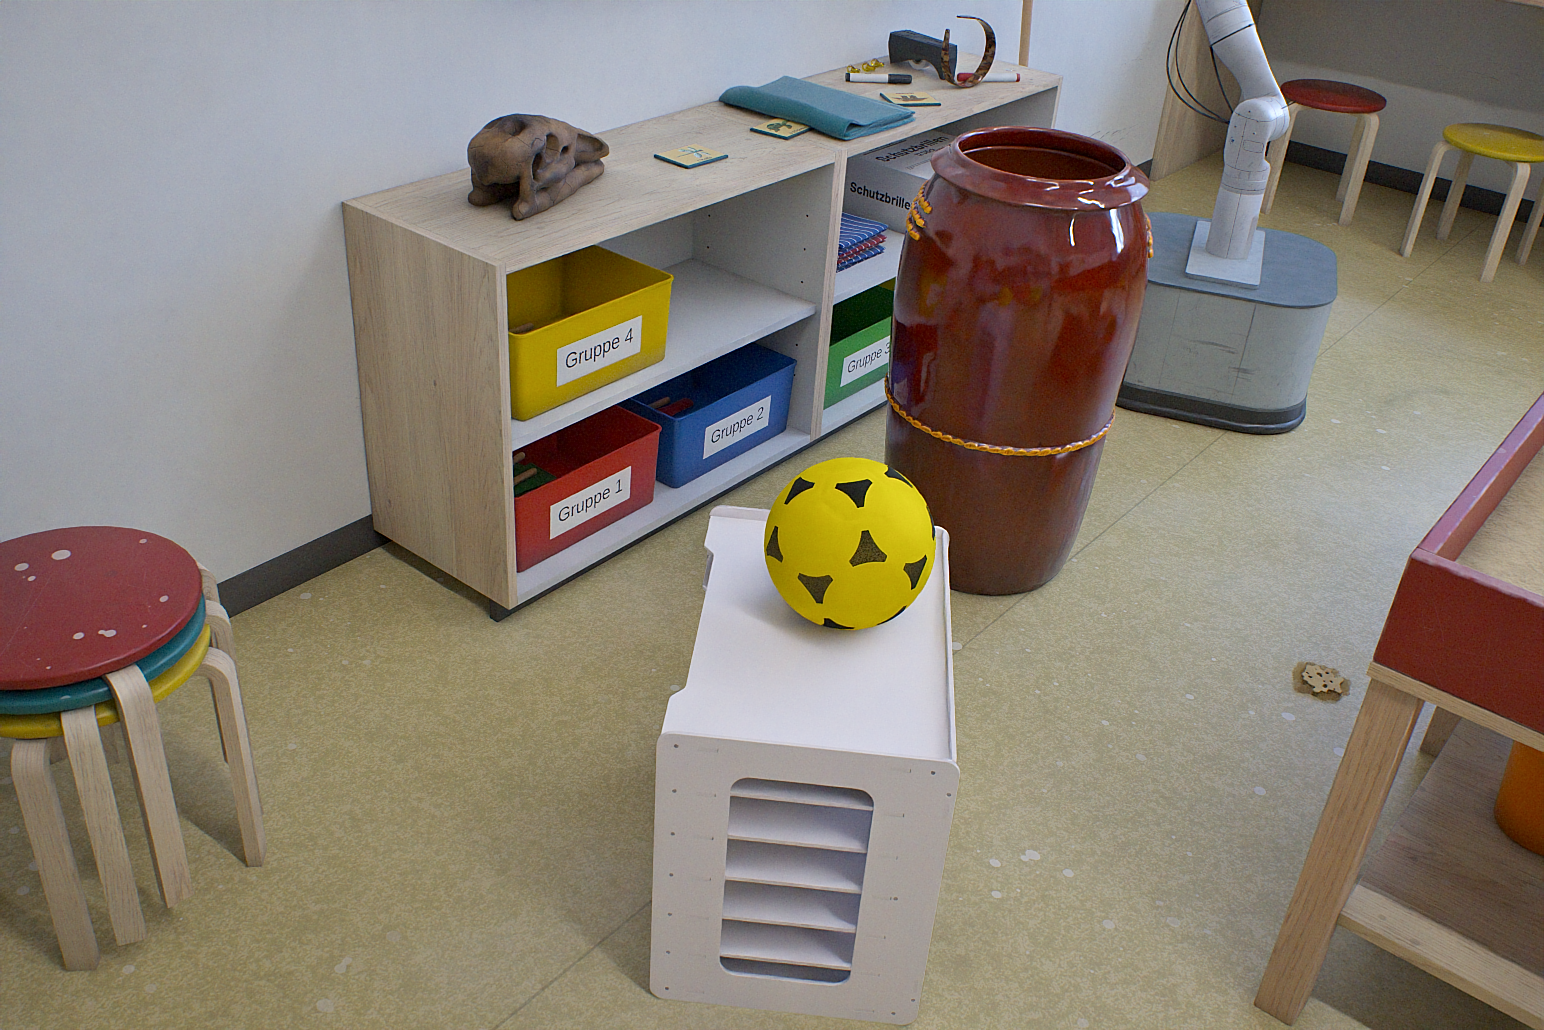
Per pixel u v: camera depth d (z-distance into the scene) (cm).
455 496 223.3
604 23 241.3
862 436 291.6
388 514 238.1
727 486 262.1
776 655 162.0
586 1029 164.4
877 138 257.5
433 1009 165.4
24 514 191.9
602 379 228.8
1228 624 242.8
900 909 157.9
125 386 196.5
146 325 195.5
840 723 152.6
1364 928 162.2
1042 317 213.0
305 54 199.0
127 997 164.0
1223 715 221.6
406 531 236.5
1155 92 428.7
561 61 236.9
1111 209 212.0
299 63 198.8
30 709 149.3
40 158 175.7
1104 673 228.8
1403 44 440.3
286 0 193.6
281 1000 165.0
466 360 207.9
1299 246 318.0
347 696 211.6
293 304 213.2
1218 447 297.8
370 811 191.8
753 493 269.4
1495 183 438.8
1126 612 243.9
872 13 300.4
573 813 194.0
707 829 153.9
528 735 206.9
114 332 192.2
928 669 161.7
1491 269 389.1
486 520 220.4
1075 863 192.3
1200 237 315.8
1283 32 461.4
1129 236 214.7
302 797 193.2
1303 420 311.3
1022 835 196.2
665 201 221.7
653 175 231.8
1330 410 316.4
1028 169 237.6
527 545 229.5
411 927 175.4
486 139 205.0
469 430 214.1
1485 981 156.3
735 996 167.5
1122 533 265.9
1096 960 178.2
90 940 165.1
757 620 167.5
